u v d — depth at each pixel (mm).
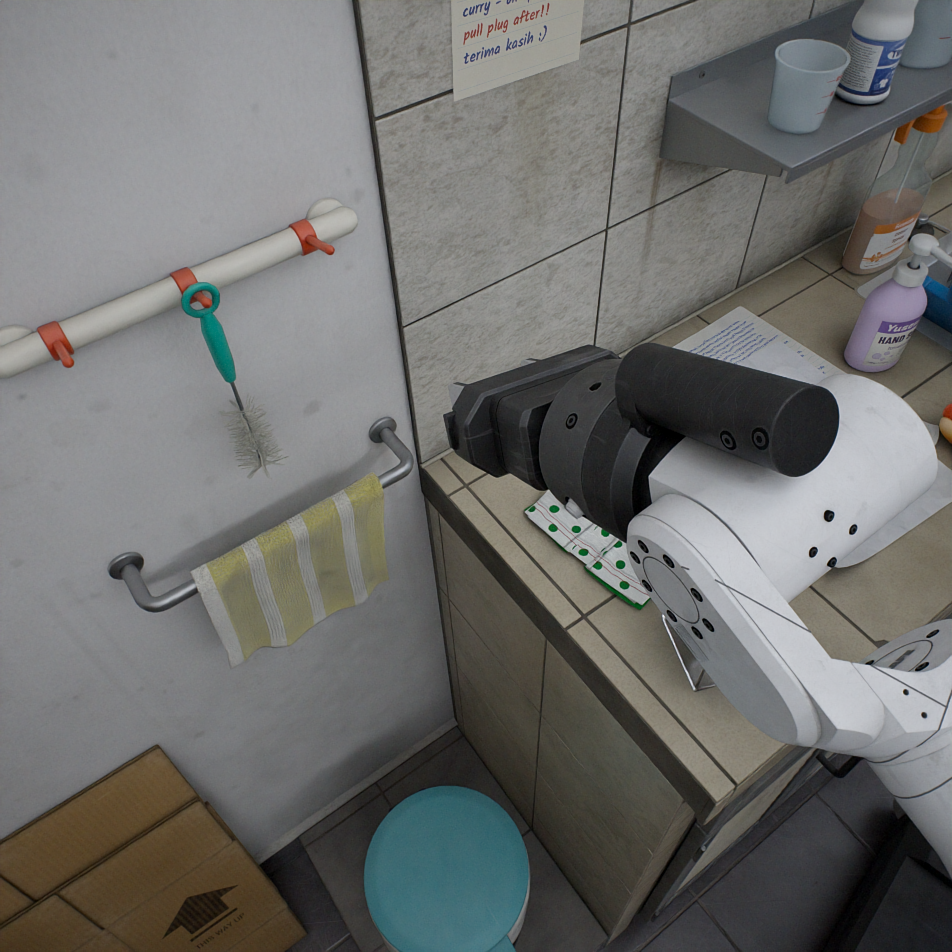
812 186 1027
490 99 647
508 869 1074
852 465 320
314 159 597
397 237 680
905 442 326
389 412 831
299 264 649
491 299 801
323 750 1254
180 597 719
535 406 441
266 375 702
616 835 971
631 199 831
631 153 786
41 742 838
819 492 316
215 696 977
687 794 720
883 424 327
